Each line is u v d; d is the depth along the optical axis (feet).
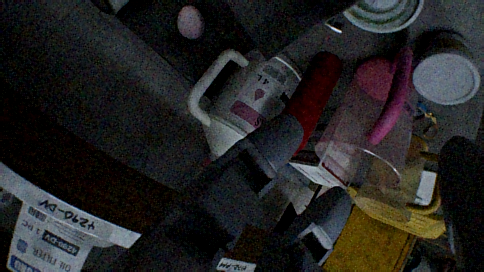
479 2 0.281
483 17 0.305
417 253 16.137
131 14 1.207
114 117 1.370
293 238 0.300
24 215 0.479
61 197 0.509
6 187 0.371
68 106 1.151
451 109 0.693
